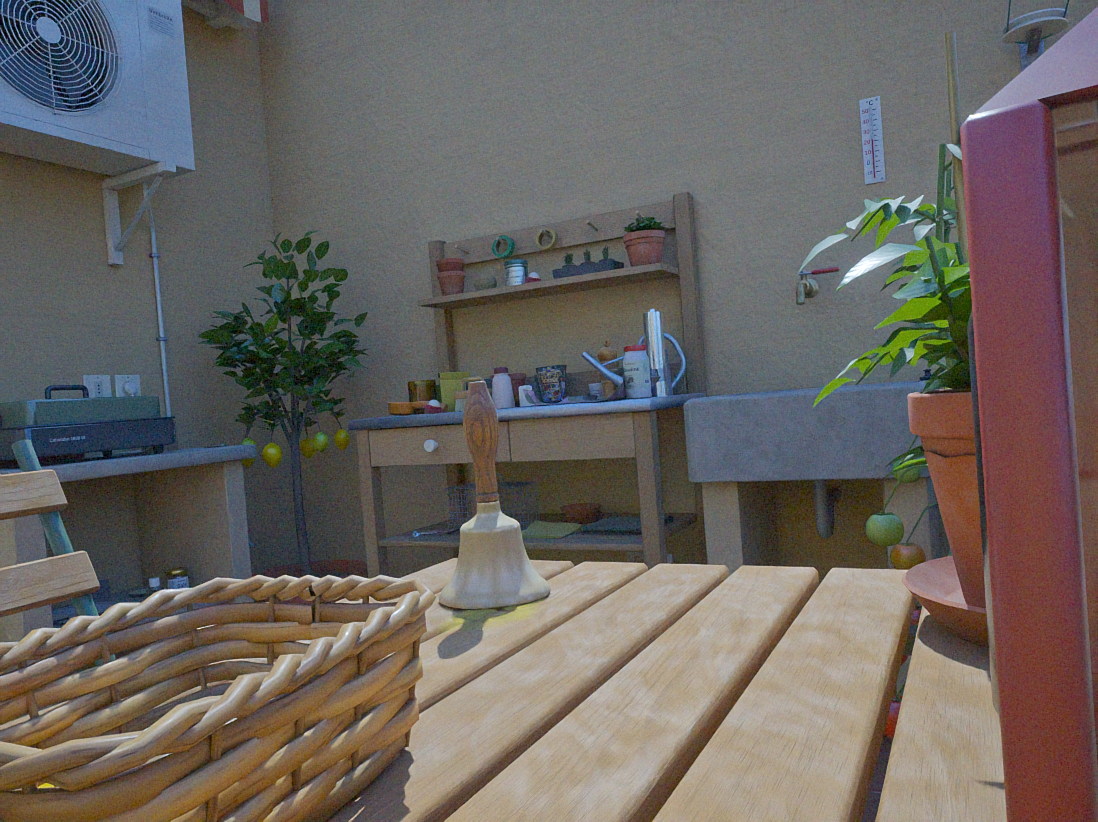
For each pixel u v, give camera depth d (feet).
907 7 6.824
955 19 6.666
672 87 7.791
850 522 7.255
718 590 1.898
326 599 1.245
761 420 6.129
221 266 9.505
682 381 7.652
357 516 9.881
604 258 7.815
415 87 9.156
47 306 7.685
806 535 7.438
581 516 7.705
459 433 7.213
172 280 8.909
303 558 8.738
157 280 8.683
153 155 7.771
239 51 9.935
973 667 1.288
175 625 1.237
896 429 5.699
